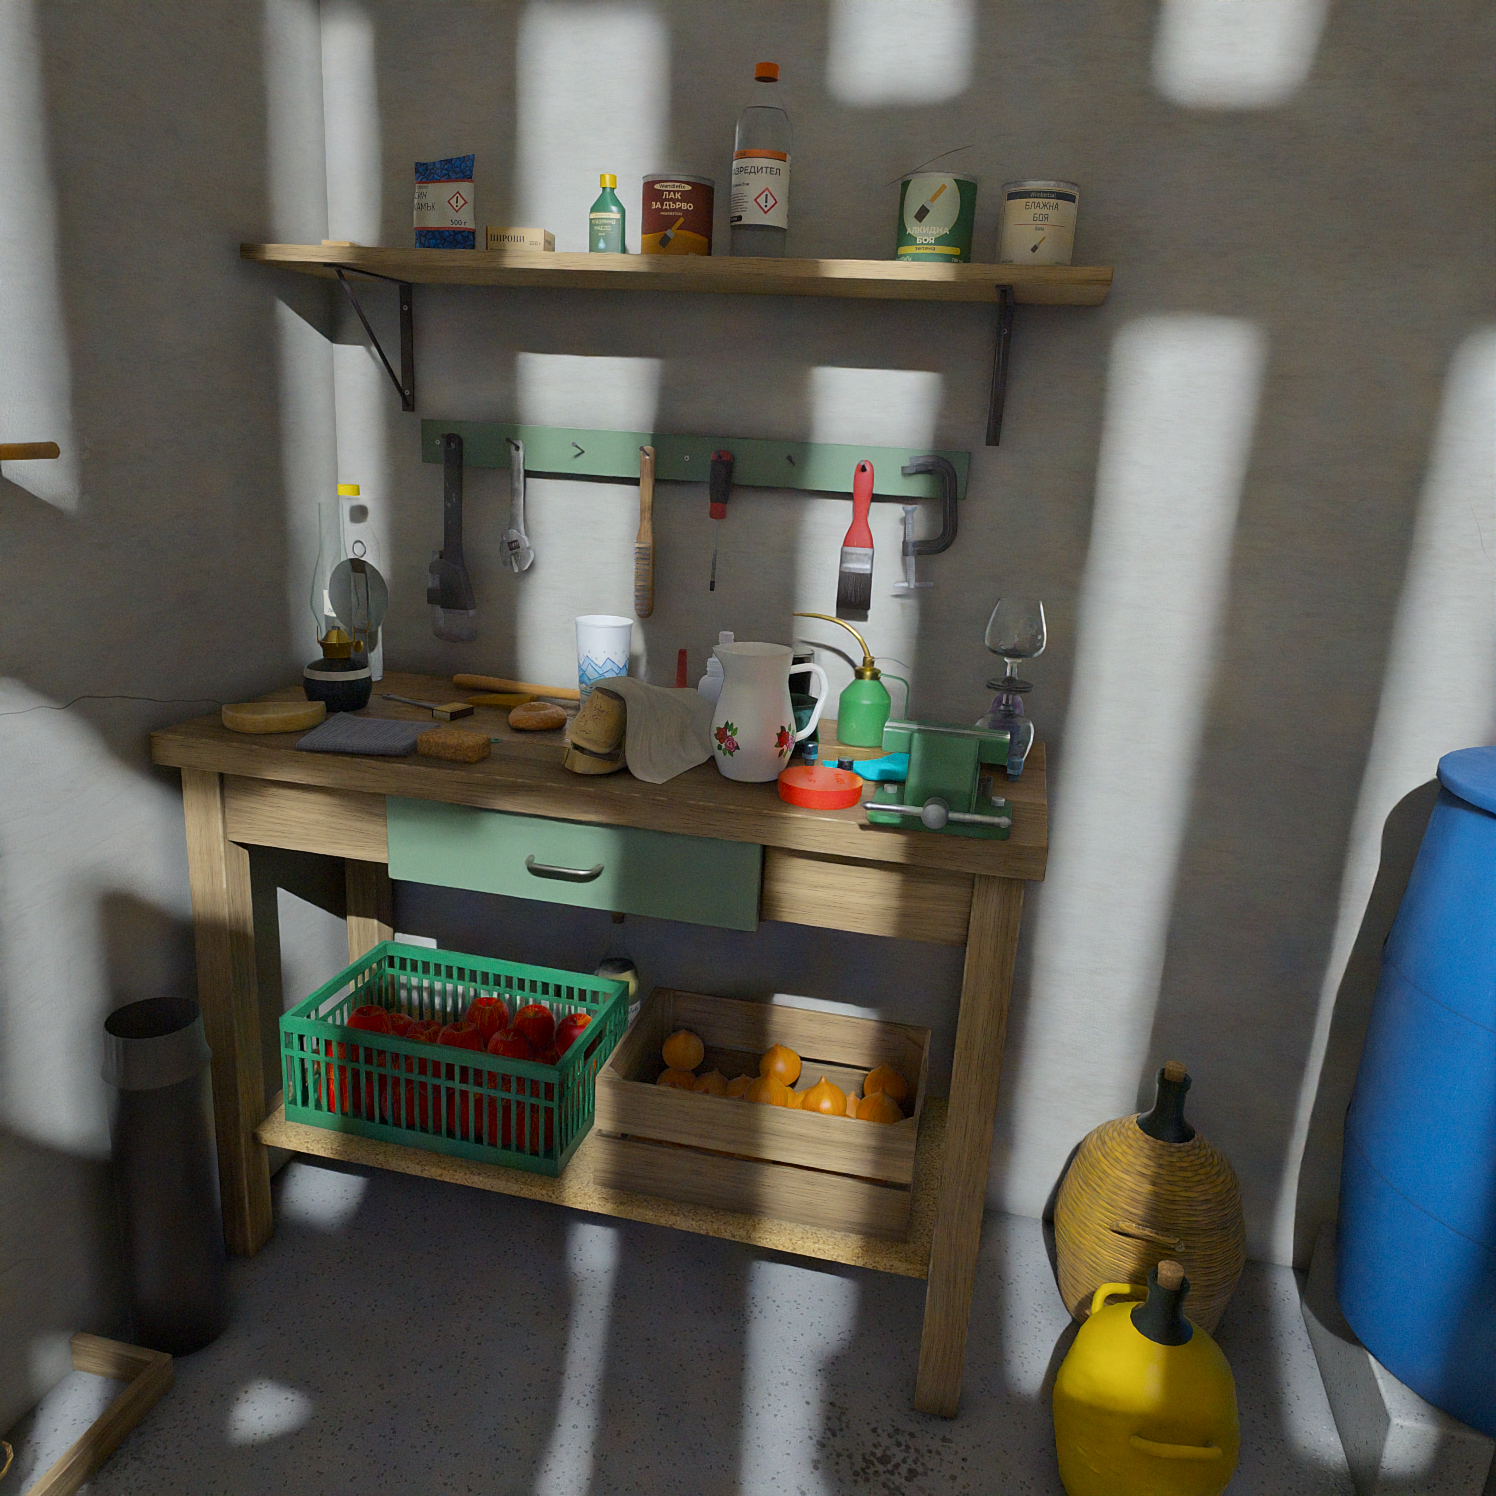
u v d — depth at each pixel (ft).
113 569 5.053
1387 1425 4.841
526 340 6.171
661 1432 5.211
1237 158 5.230
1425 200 5.109
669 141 5.759
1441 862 4.736
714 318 5.923
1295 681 5.727
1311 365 5.368
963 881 4.740
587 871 4.937
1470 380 5.240
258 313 5.787
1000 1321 5.978
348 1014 6.541
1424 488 5.389
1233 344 5.419
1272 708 5.783
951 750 4.363
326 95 6.086
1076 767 6.076
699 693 5.368
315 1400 5.275
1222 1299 5.675
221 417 5.611
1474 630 5.490
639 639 6.447
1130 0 5.171
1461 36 4.934
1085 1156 5.905
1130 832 6.097
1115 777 6.044
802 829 4.702
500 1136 5.760
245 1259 6.108
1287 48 5.084
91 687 5.008
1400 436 5.359
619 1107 5.555
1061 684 5.987
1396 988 4.920
